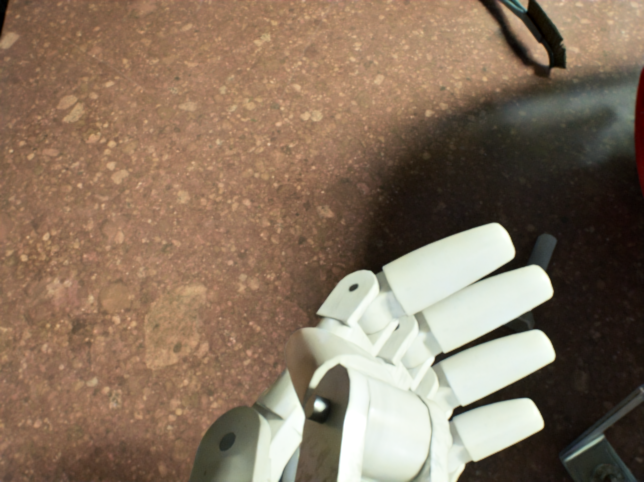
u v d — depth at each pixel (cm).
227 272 31.2
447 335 11.4
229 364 28.4
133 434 26.9
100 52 42.1
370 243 31.5
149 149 36.5
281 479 8.8
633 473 24.4
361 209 32.8
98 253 32.5
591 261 29.9
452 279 10.2
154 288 31.0
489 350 12.2
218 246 32.2
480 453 12.9
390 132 35.8
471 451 12.8
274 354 28.5
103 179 35.5
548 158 33.8
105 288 31.2
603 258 30.0
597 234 30.8
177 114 38.0
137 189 34.8
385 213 32.5
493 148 34.5
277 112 37.4
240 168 35.1
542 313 28.6
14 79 41.2
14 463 26.5
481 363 12.1
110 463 26.2
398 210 32.6
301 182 34.2
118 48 42.2
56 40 43.2
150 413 27.3
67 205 34.6
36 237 33.4
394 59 39.3
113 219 33.7
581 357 27.2
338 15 42.3
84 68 41.2
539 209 31.9
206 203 33.9
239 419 9.0
